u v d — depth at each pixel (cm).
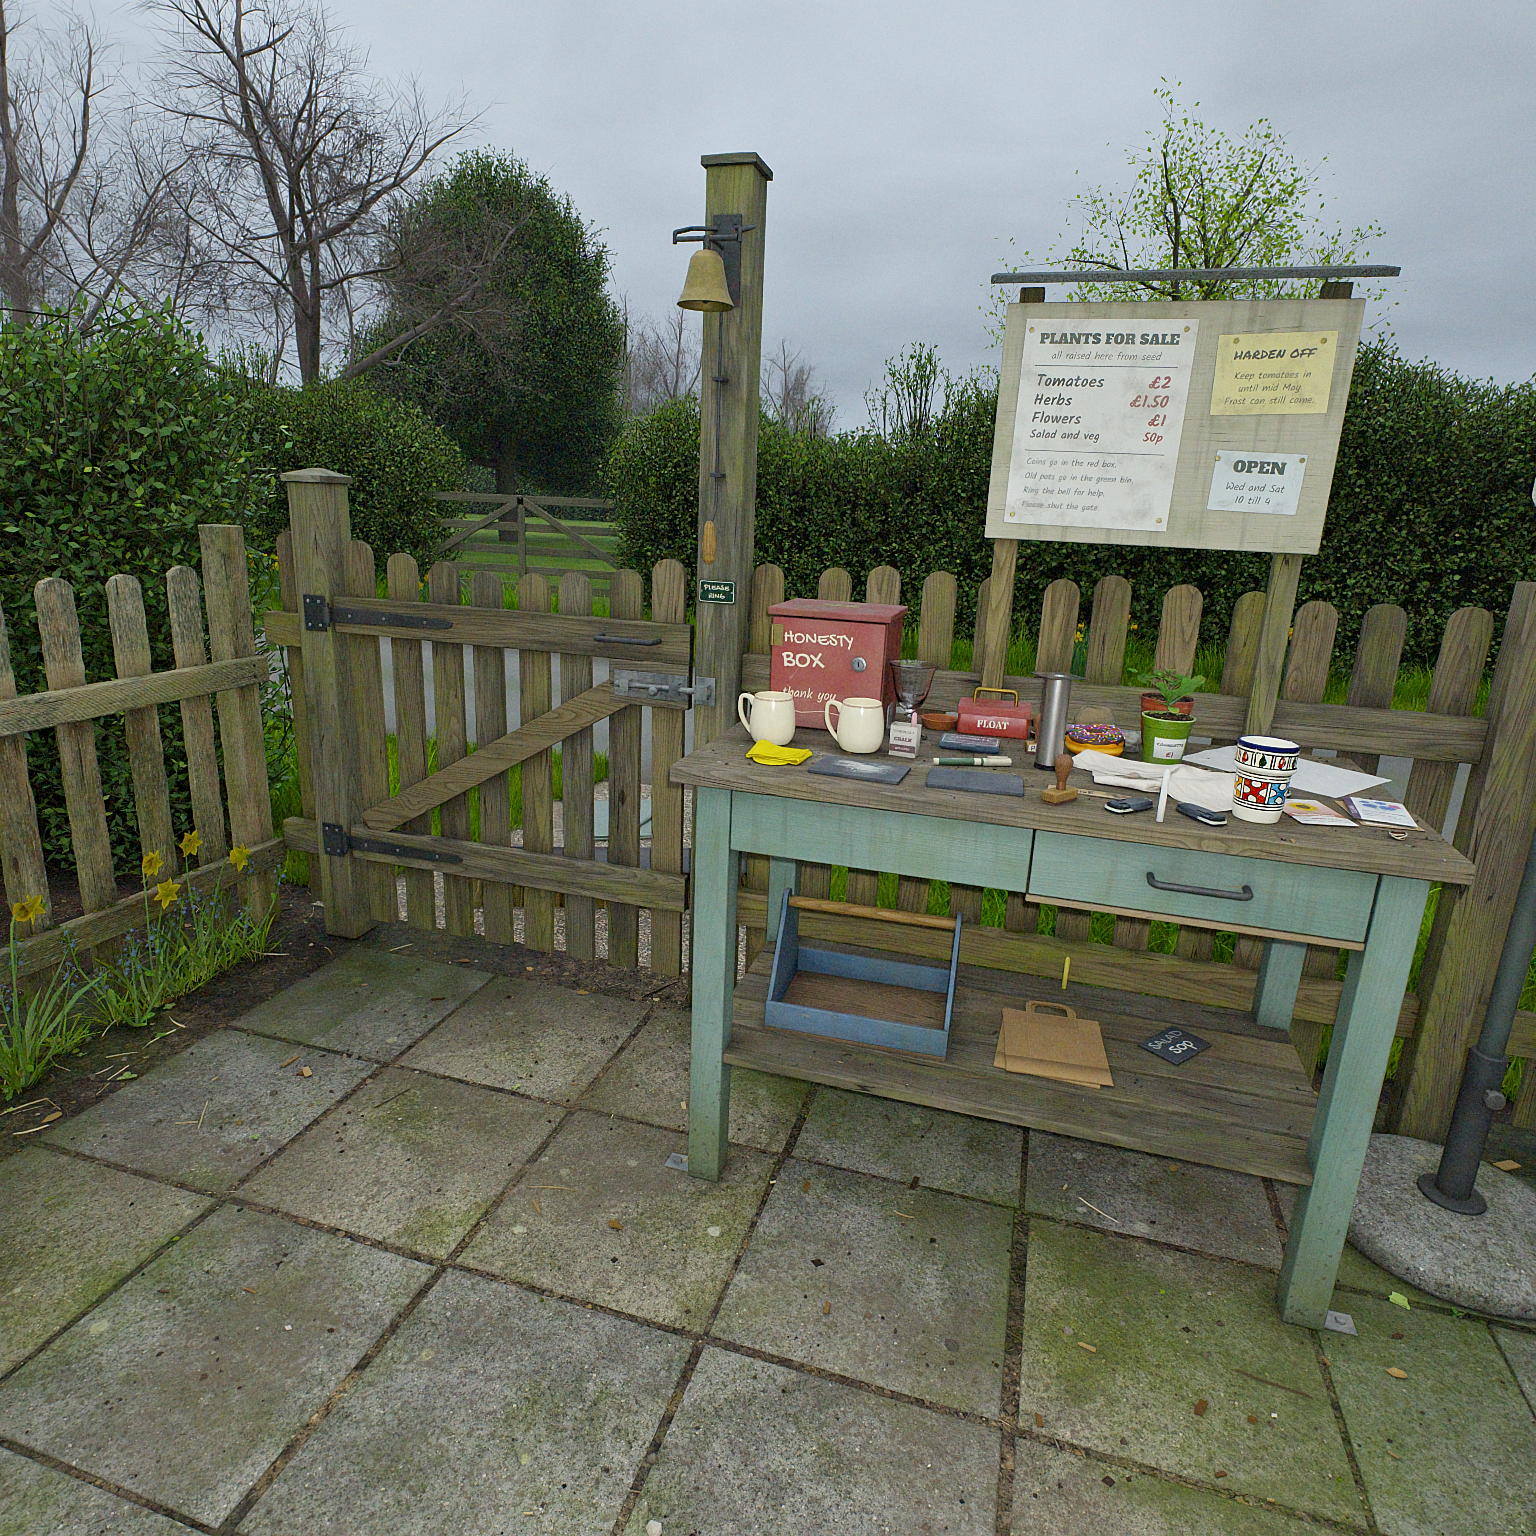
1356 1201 170.8
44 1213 162.5
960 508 835.5
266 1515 116.8
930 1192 176.6
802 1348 143.1
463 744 243.0
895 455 842.9
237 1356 137.6
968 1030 181.1
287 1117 189.9
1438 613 749.1
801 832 155.5
